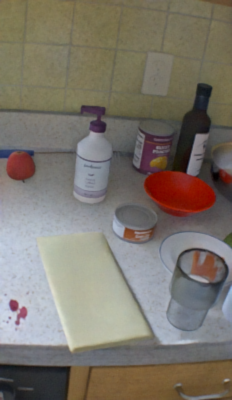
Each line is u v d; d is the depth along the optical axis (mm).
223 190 955
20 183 960
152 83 1051
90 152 861
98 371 665
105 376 676
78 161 887
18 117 1045
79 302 673
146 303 703
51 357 608
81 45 983
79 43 979
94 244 799
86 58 1002
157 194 962
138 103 1082
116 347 618
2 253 759
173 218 922
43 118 1055
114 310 669
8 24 931
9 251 766
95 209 913
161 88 1062
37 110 1059
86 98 1060
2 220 839
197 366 692
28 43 964
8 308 653
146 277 757
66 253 769
